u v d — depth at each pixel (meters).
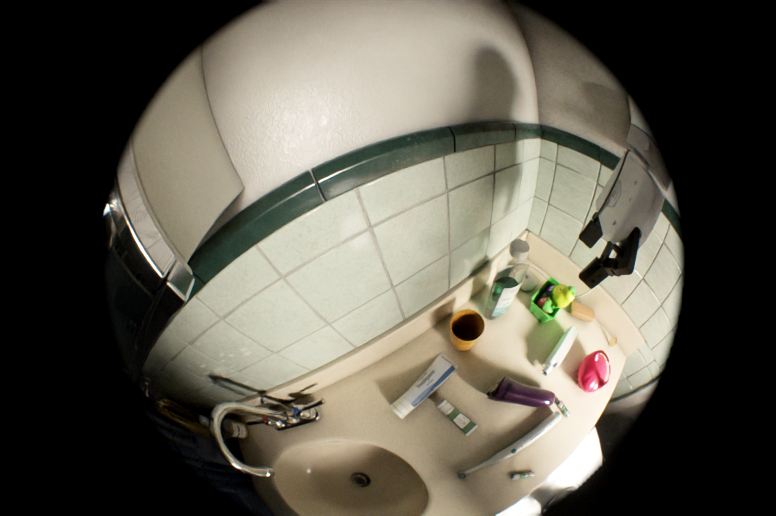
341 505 0.146
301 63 0.072
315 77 0.087
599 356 0.167
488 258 0.392
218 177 0.070
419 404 0.298
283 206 0.133
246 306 0.165
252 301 0.167
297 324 0.221
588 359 0.185
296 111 0.101
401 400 0.286
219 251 0.116
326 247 0.183
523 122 0.214
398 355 0.387
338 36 0.063
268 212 0.128
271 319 0.194
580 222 0.262
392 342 0.360
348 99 0.114
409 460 0.209
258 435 0.244
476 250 0.340
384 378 0.354
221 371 0.186
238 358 0.195
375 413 0.299
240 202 0.120
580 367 0.194
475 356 0.340
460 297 0.400
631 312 0.138
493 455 0.170
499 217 0.320
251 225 0.125
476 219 0.283
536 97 0.185
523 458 0.133
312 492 0.169
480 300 0.431
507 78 0.145
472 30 0.075
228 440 0.253
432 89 0.135
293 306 0.202
